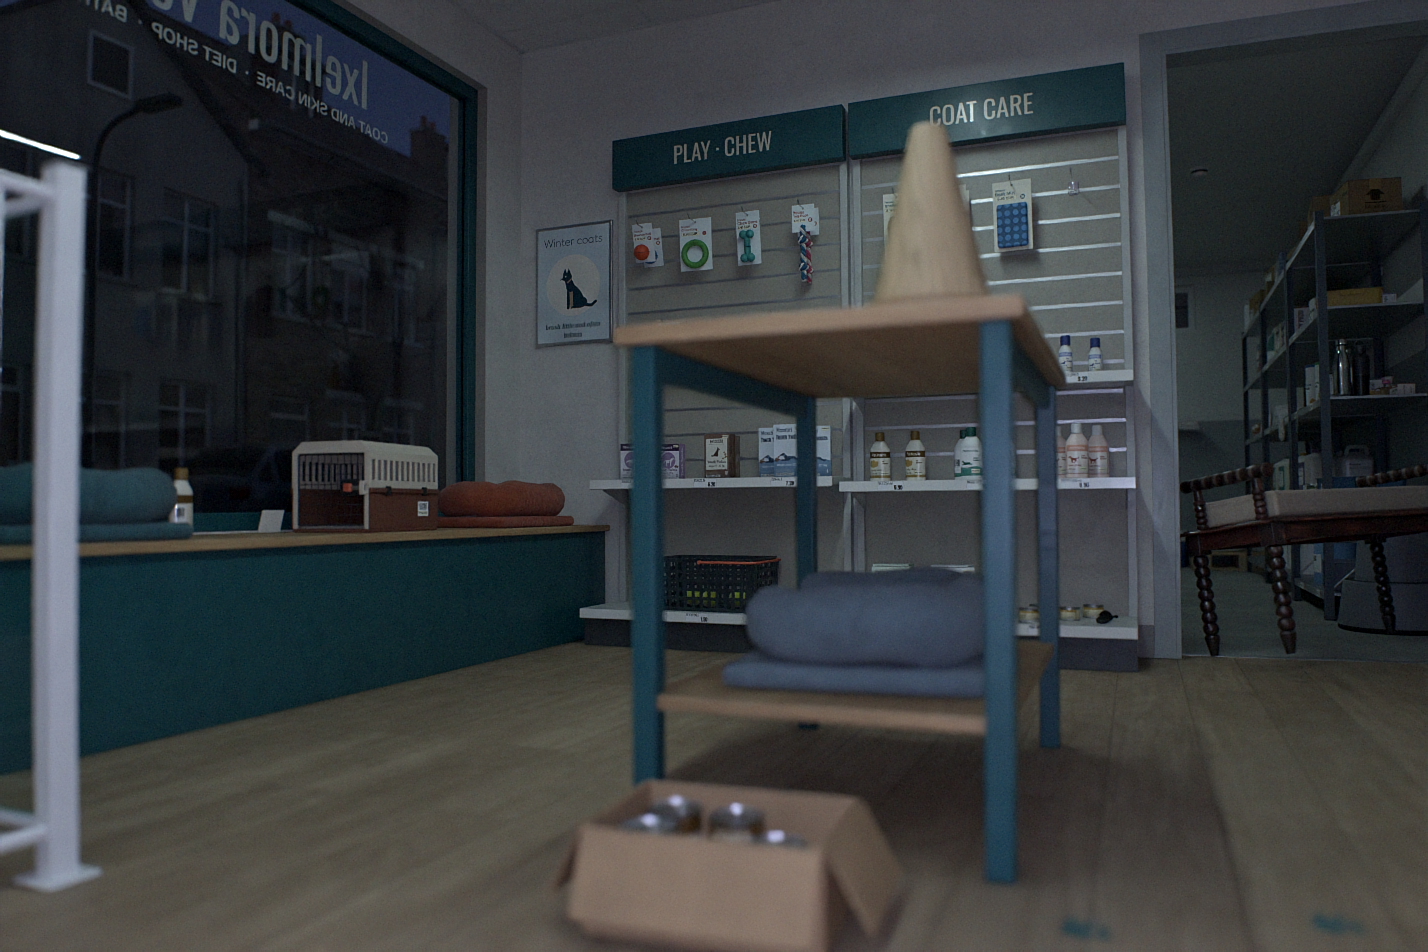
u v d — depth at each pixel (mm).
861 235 3781
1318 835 1541
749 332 1518
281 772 1976
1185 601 5326
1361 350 4424
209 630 2387
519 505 3651
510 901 1327
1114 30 3484
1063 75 3450
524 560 3640
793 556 3865
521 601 3617
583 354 4268
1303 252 5013
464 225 4150
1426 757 1993
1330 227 4548
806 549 2371
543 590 3752
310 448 3018
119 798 1782
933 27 3731
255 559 2520
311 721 2457
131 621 2195
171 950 1162
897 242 1527
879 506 3742
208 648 2383
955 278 1481
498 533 3457
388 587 2974
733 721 2455
